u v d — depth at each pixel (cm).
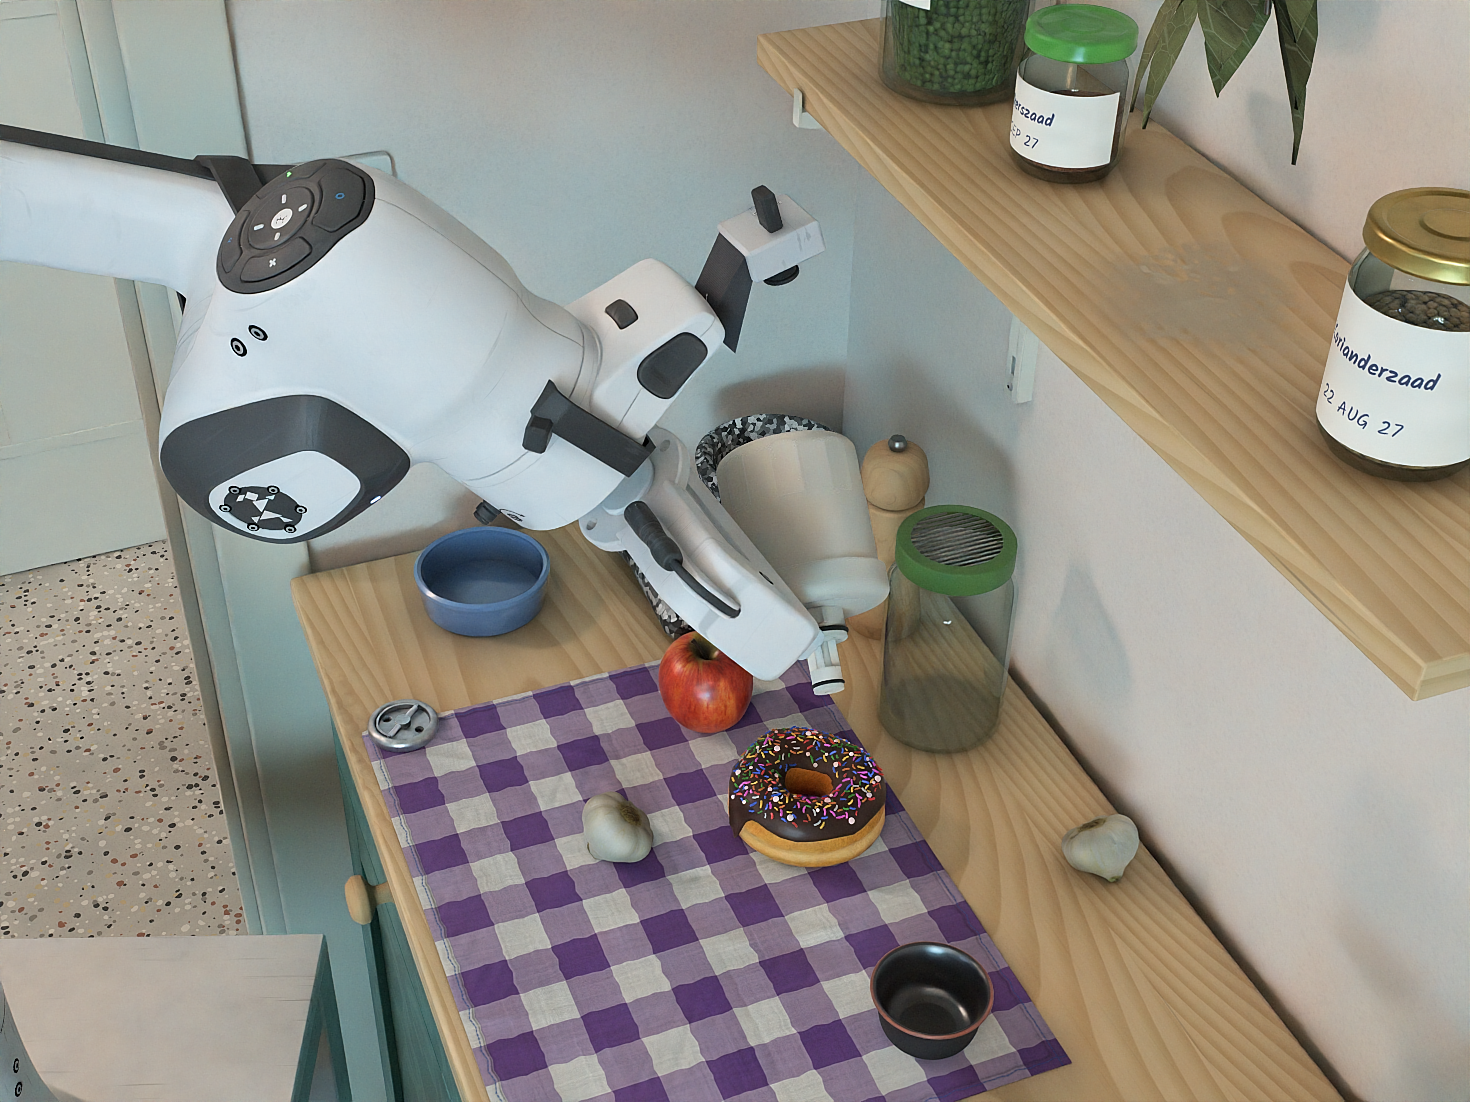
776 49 110.8
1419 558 71.8
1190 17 72.9
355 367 74.5
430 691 132.8
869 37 112.4
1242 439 78.2
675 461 85.9
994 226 93.2
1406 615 69.0
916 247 138.6
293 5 122.3
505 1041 108.5
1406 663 67.7
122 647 272.8
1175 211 94.7
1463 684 68.3
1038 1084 106.8
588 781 125.6
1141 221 93.8
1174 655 116.6
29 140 82.0
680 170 139.7
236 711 153.0
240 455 77.3
